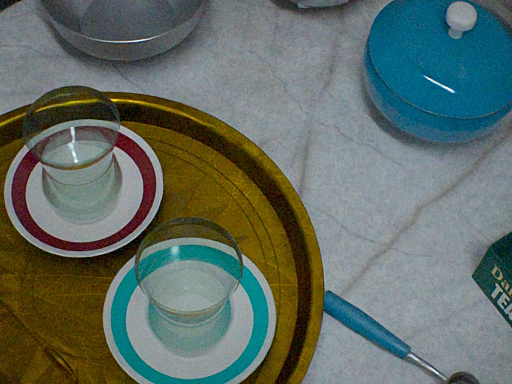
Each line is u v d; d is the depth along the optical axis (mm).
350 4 746
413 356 572
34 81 687
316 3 703
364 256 623
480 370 582
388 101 634
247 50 713
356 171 659
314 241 607
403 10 645
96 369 567
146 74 696
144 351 564
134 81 691
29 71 692
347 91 697
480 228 639
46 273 600
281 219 629
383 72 627
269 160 639
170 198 635
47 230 603
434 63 617
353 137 675
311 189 649
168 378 551
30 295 591
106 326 561
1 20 718
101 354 572
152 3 729
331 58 714
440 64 616
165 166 648
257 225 628
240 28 725
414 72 617
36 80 687
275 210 633
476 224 641
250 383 568
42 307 587
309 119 681
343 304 587
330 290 608
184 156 654
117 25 715
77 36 641
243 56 710
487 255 585
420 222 639
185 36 674
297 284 605
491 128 638
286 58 711
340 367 579
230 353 567
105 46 643
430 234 635
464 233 637
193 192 638
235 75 700
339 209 642
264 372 572
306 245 606
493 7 755
